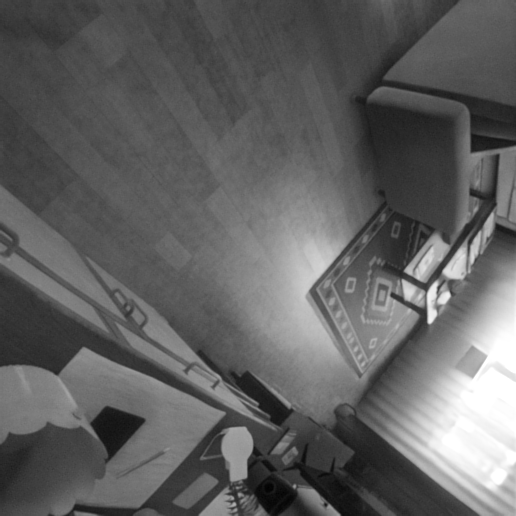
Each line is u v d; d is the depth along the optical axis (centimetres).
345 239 241.7
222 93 138.8
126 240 141.0
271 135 163.7
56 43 96.0
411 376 411.5
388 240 282.4
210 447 83.6
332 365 320.7
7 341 41.8
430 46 174.3
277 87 153.7
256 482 84.9
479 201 396.2
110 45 105.9
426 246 298.0
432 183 183.1
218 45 128.4
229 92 140.5
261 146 162.9
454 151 157.1
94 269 108.3
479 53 157.1
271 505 80.3
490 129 150.6
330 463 285.8
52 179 113.4
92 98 110.1
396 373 417.8
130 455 65.9
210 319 191.9
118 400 57.7
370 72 186.5
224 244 175.0
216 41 127.2
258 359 238.5
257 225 183.5
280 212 190.0
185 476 82.7
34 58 94.1
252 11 129.9
